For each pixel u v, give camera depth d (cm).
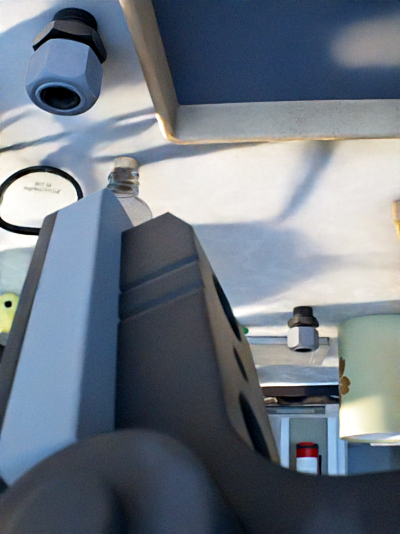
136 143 36.1
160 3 24.7
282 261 51.5
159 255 5.2
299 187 39.9
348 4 24.1
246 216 44.2
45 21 26.9
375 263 50.9
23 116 33.9
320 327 68.5
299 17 25.0
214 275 5.6
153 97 27.5
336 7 24.3
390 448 526.5
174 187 40.8
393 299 58.9
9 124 34.7
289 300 60.6
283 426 416.7
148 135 35.3
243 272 54.3
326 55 27.1
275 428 538.7
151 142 35.9
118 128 34.8
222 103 30.9
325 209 42.6
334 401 100.6
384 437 67.0
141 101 32.3
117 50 28.7
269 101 30.5
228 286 57.7
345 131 29.4
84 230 5.3
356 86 29.0
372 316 63.4
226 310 5.8
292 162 37.2
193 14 25.2
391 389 60.0
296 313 61.8
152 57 25.3
